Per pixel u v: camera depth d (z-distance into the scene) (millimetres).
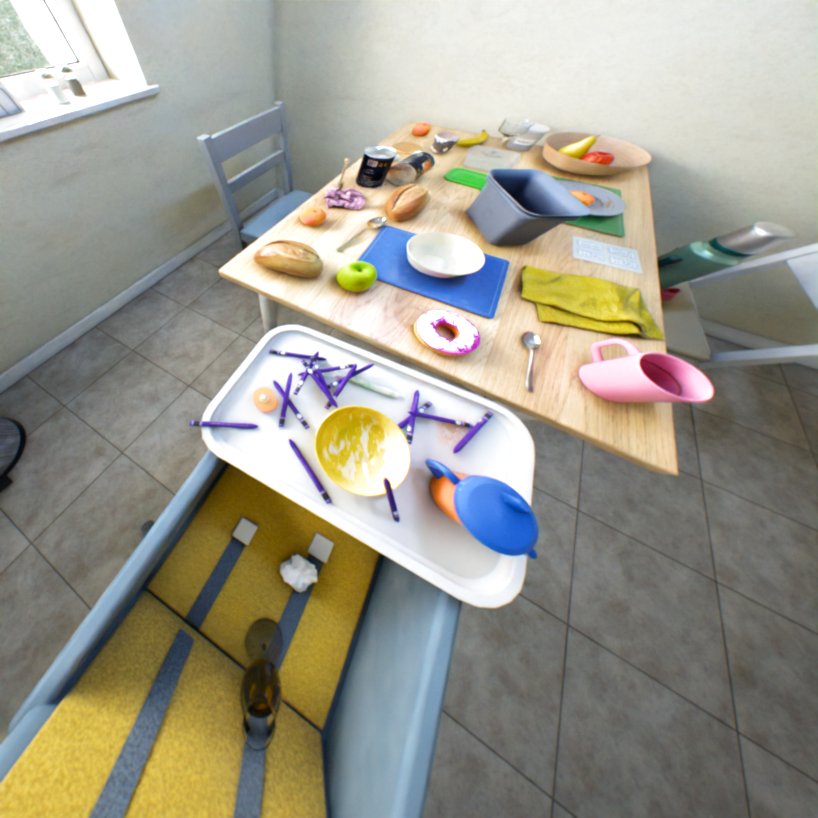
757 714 641
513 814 566
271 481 371
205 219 1502
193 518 482
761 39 649
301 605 417
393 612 369
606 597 756
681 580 777
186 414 1053
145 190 1093
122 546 820
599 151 838
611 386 414
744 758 606
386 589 405
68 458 962
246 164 1501
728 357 738
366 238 682
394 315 539
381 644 356
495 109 990
